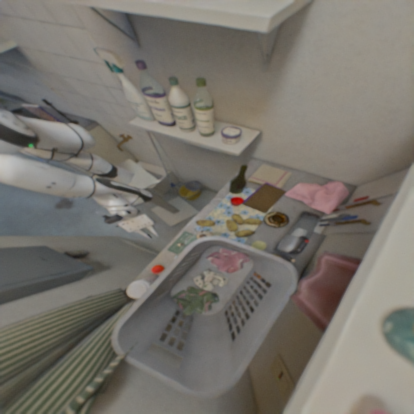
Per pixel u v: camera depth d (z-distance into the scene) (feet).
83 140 1.572
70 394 0.916
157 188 5.506
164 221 5.835
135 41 1.602
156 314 1.697
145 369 1.158
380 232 0.728
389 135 1.633
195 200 6.124
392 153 1.821
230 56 1.452
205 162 3.877
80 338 1.266
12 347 0.943
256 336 1.230
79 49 1.957
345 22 1.026
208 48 1.452
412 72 1.137
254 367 1.685
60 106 3.707
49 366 1.027
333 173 2.545
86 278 2.323
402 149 1.731
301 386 0.541
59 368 1.008
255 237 2.358
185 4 0.853
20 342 0.983
